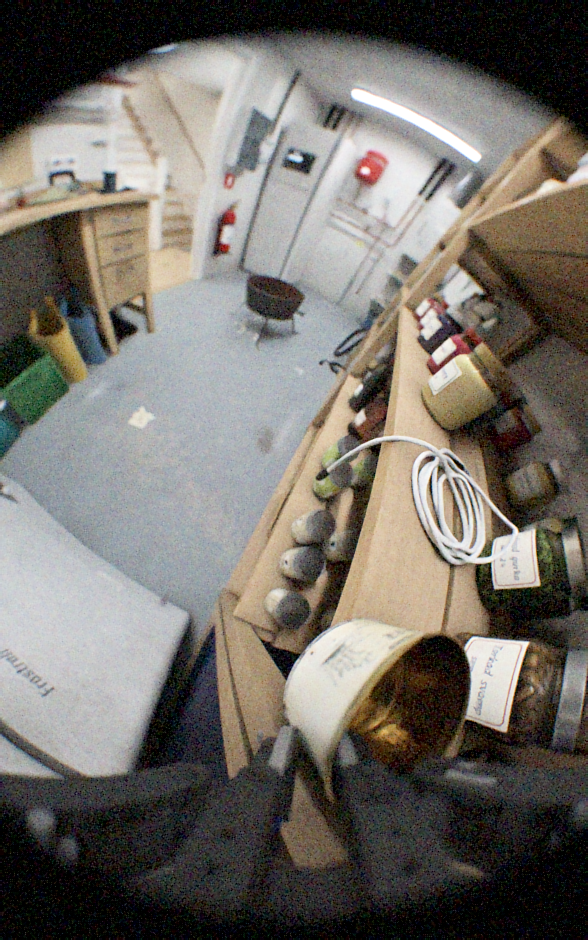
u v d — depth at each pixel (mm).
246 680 157
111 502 722
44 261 364
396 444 183
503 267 293
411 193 976
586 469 215
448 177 668
